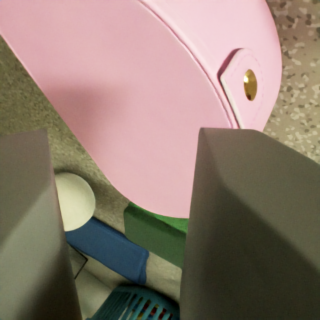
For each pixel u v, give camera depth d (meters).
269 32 0.143
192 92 0.121
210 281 0.061
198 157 0.076
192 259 0.080
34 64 0.157
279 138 0.199
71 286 0.064
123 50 0.122
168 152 0.155
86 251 0.589
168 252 0.326
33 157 0.058
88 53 0.133
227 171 0.054
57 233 0.054
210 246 0.059
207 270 0.062
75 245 0.593
